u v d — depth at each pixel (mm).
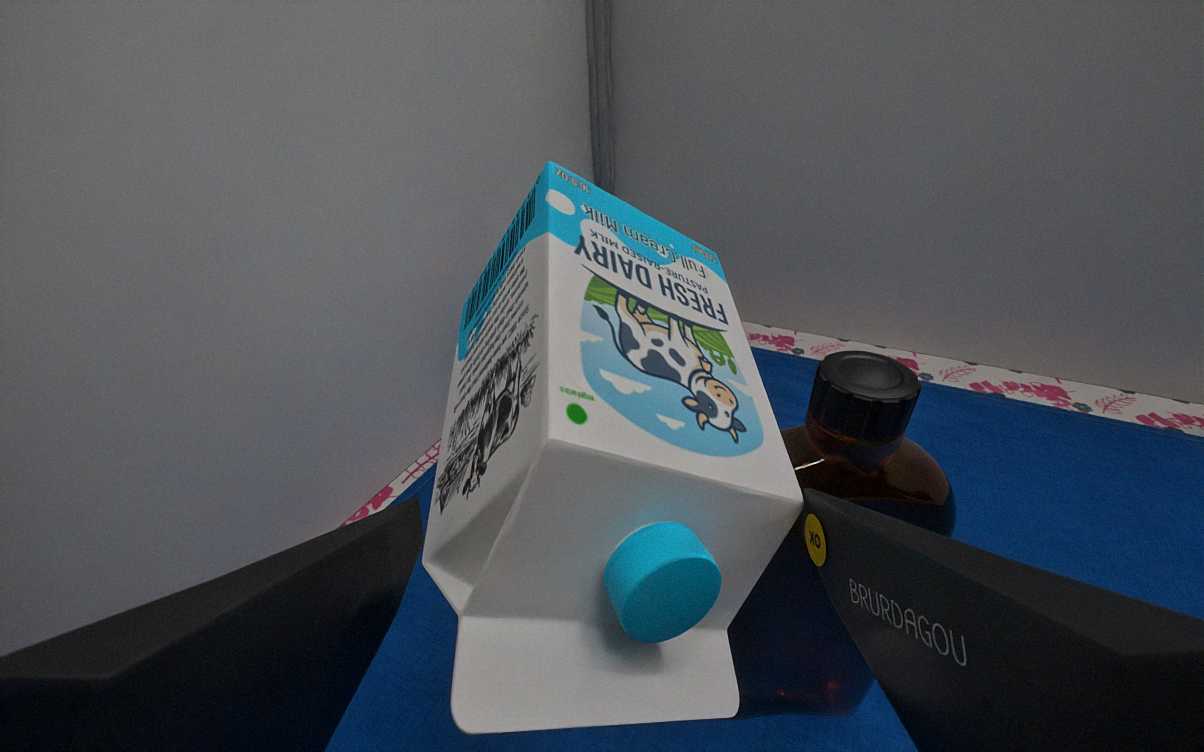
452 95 389
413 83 355
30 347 211
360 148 328
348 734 261
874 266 542
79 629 52
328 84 301
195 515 285
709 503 88
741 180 561
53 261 212
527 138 485
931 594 65
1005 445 431
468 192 428
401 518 91
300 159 295
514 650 79
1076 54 397
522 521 75
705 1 492
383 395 391
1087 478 396
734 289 631
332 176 315
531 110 482
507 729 72
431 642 301
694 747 251
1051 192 445
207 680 53
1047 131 426
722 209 587
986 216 475
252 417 302
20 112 195
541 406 76
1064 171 434
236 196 269
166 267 248
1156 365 472
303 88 288
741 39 495
